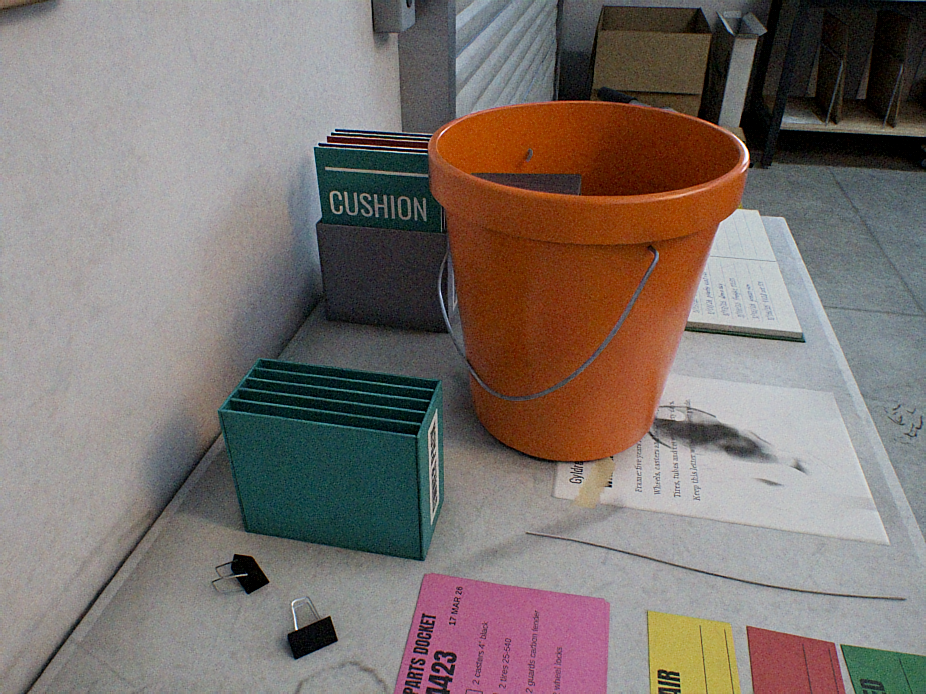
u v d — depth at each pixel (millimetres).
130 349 575
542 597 550
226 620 535
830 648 513
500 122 694
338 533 583
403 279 842
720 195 522
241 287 747
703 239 558
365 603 547
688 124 656
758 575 568
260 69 736
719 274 973
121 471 582
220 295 706
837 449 692
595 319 564
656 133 684
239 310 748
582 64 4672
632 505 631
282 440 539
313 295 944
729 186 526
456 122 653
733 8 4329
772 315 881
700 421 728
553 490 647
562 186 617
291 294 874
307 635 513
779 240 1092
